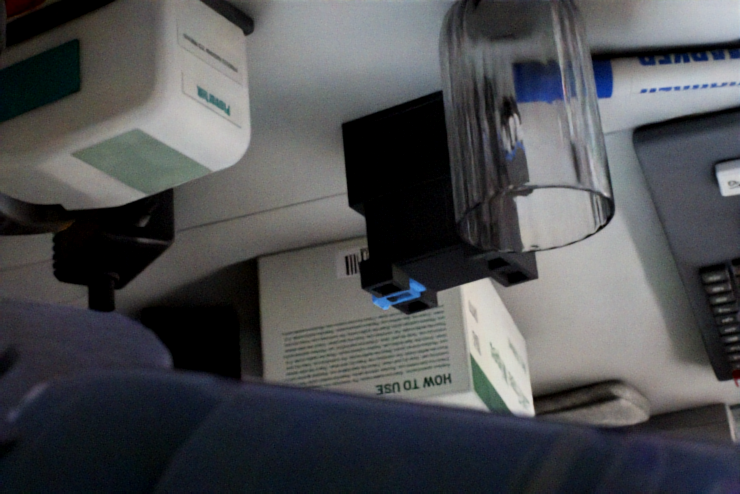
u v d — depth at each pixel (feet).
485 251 2.563
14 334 0.186
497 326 3.407
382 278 2.637
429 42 2.557
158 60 2.240
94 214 2.719
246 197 2.987
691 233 3.181
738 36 2.620
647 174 2.936
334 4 2.437
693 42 2.625
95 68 2.291
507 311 3.575
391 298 2.697
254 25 2.445
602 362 3.941
